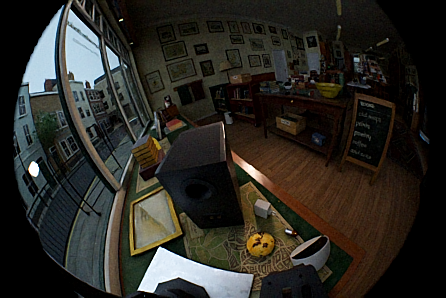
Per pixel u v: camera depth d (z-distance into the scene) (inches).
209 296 6.25
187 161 10.17
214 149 10.79
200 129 16.18
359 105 25.28
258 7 95.78
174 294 5.04
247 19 127.42
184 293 6.07
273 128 72.44
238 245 12.02
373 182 22.21
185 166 9.59
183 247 12.78
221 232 14.18
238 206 12.06
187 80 130.44
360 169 31.89
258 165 58.42
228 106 122.72
